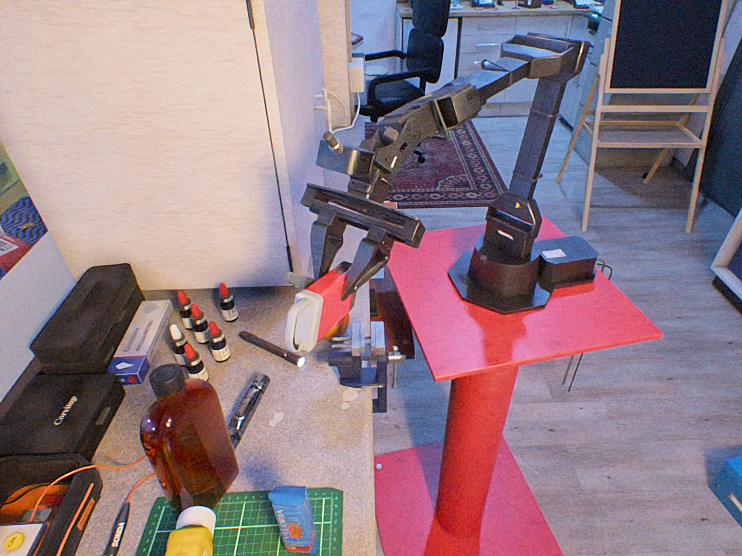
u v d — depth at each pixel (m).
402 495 1.635
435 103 0.556
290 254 0.867
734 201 3.089
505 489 1.651
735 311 2.390
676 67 2.737
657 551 1.508
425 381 2.041
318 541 0.570
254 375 0.775
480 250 0.921
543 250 0.970
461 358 0.811
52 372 0.727
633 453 1.774
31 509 0.597
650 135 2.961
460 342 0.840
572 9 4.029
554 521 1.579
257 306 0.909
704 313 2.379
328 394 0.744
